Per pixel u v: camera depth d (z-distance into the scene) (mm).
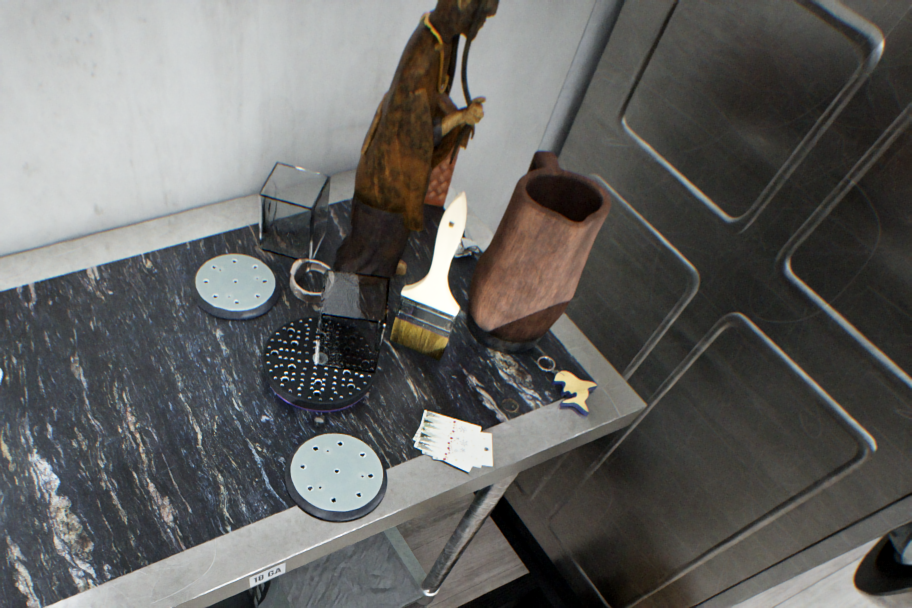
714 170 808
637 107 865
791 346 812
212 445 654
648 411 1061
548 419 707
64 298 728
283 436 666
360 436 674
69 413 658
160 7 616
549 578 1559
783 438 871
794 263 769
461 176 994
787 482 892
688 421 998
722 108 770
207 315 734
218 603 1294
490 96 889
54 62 614
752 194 779
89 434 648
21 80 614
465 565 1574
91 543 594
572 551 1414
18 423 647
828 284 745
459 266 806
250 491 633
